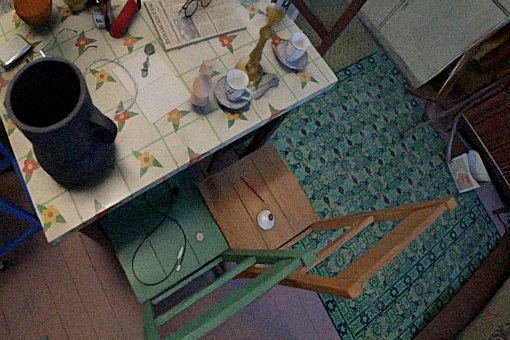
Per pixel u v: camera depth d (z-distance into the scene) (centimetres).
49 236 51.0
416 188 136.6
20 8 59.0
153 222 83.0
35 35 61.5
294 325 120.5
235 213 84.2
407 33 139.4
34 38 61.3
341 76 151.2
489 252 129.7
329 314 121.2
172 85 58.7
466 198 136.5
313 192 134.2
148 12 63.1
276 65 61.0
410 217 48.3
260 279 42.7
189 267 80.3
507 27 115.6
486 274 127.5
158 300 79.8
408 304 122.8
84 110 37.3
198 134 56.3
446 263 127.7
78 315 119.5
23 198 130.6
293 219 84.3
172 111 57.4
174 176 86.4
